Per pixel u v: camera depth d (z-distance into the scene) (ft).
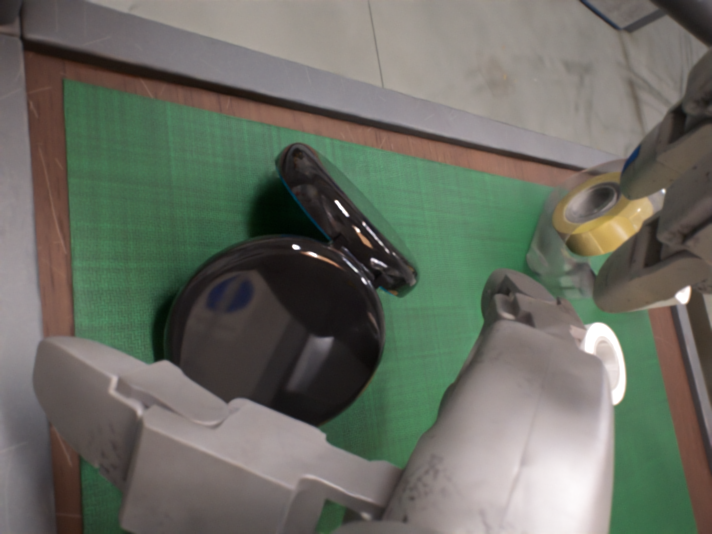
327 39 5.429
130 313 0.751
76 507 0.665
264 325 0.733
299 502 0.378
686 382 2.010
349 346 0.775
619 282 0.635
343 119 1.115
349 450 0.945
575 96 9.104
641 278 0.595
